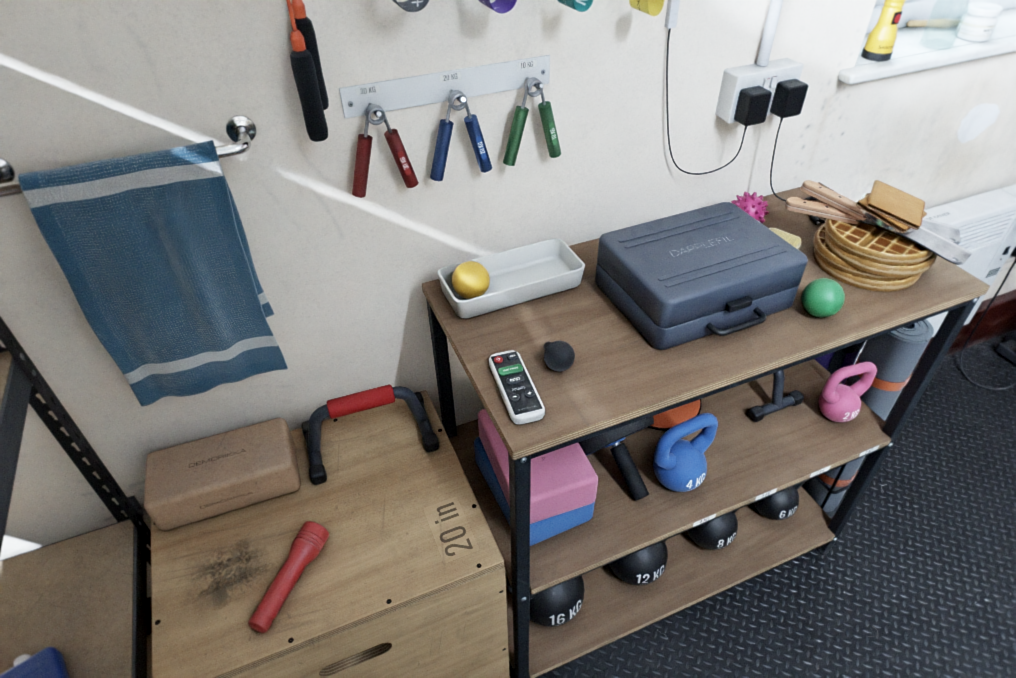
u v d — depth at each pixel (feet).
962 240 5.440
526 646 4.154
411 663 3.579
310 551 3.223
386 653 3.393
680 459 3.971
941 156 5.150
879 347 4.505
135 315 3.018
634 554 4.721
